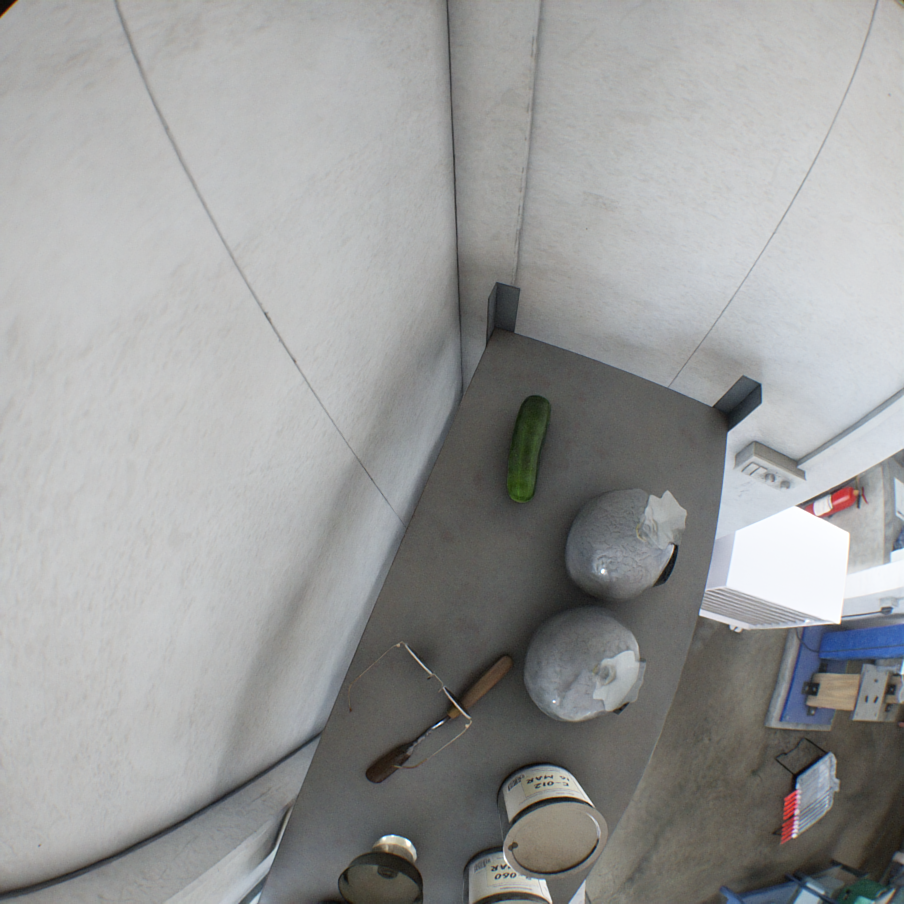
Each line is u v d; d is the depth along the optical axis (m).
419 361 0.635
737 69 0.190
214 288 0.204
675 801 1.446
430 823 0.385
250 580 0.354
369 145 0.277
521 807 0.311
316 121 0.207
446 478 0.559
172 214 0.148
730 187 0.325
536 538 0.526
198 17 0.076
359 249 0.345
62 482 0.136
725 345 0.551
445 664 0.470
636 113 0.301
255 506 0.333
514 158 0.412
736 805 1.365
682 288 0.500
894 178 0.161
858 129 0.152
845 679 1.242
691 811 1.403
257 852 0.307
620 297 0.573
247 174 0.182
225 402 0.255
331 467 0.463
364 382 0.471
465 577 0.511
